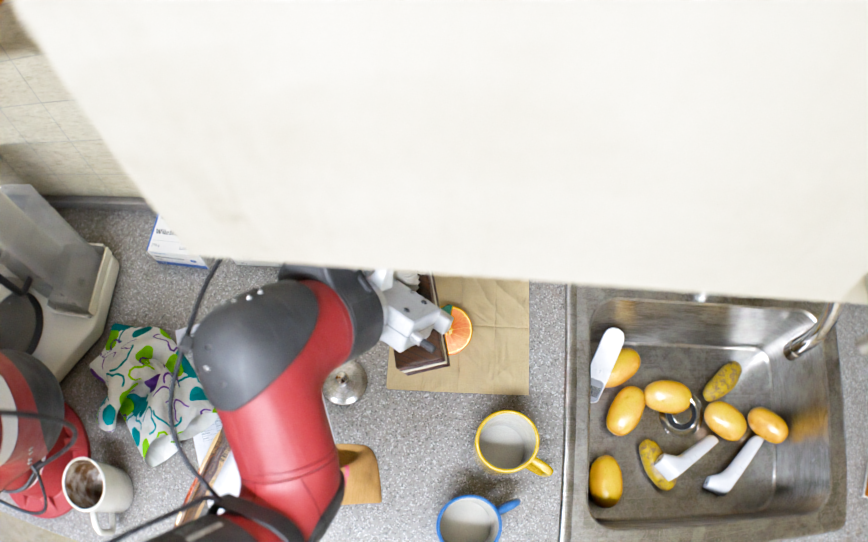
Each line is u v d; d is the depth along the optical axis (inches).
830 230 9.28
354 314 19.62
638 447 37.55
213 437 31.29
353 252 11.96
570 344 33.52
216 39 6.52
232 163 9.15
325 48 6.67
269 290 17.62
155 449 30.76
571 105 7.30
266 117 8.00
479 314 34.36
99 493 29.28
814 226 9.24
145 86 7.34
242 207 10.52
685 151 7.87
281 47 6.67
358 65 6.94
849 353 33.06
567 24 6.01
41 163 32.80
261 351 15.88
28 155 31.86
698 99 6.82
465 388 32.60
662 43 6.05
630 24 5.87
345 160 8.92
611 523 33.42
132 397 31.90
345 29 6.37
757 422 36.33
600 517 35.66
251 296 16.97
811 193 8.31
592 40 6.19
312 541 15.85
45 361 31.13
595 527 29.27
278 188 9.82
